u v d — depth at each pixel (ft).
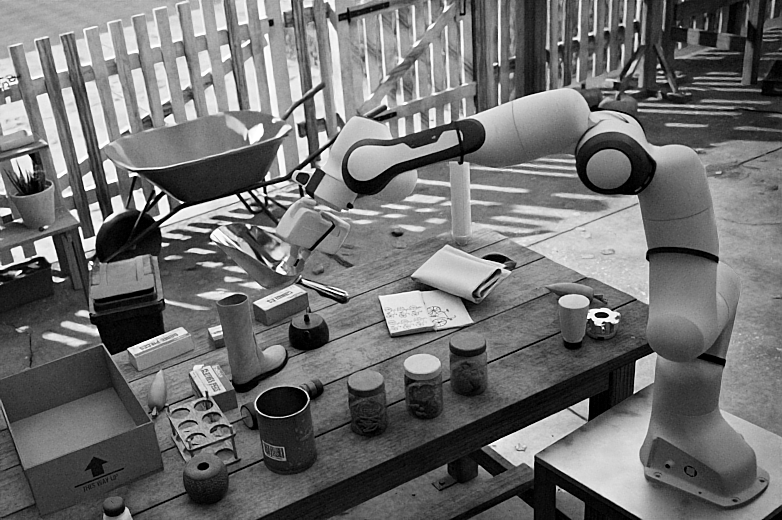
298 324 7.001
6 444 6.528
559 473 5.886
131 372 7.116
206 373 6.619
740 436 5.506
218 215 16.412
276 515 5.488
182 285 14.186
